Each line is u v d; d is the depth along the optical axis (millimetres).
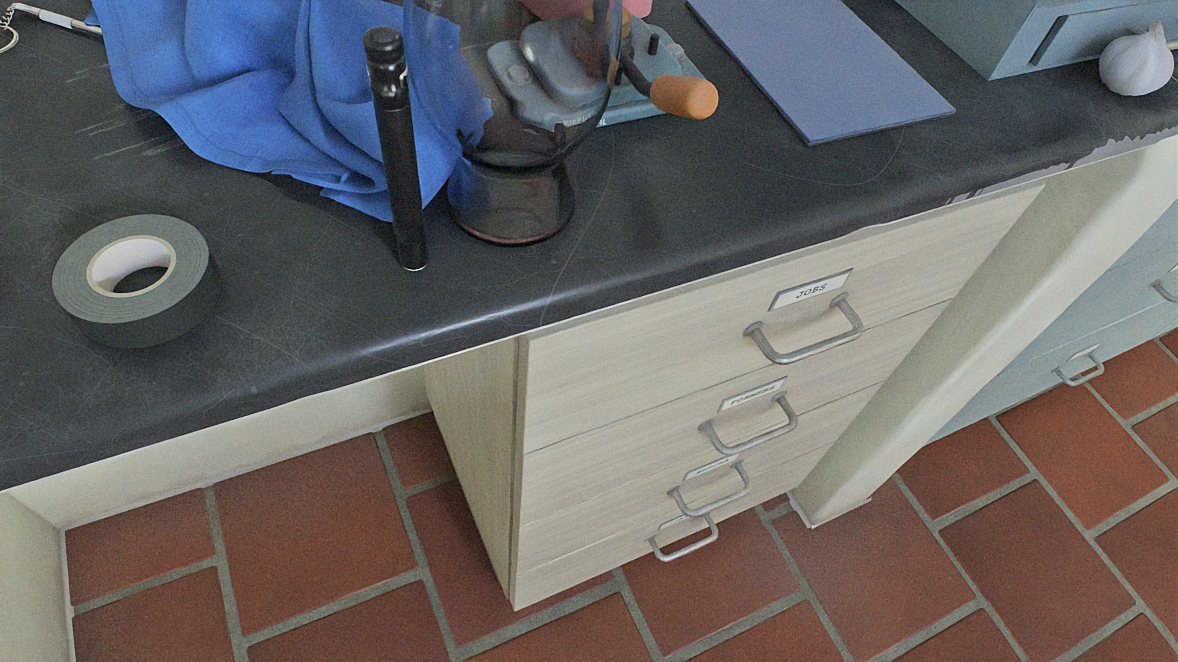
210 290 320
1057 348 1068
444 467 1154
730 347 586
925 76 516
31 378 293
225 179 371
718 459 819
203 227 351
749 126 454
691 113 356
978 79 524
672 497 862
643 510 851
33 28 423
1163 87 558
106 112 389
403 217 321
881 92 489
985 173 465
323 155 380
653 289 388
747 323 564
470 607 1035
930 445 1299
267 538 1053
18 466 281
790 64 494
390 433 1176
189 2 383
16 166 358
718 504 831
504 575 916
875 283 614
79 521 1026
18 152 364
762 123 457
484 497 862
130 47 417
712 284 492
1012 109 507
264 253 347
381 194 373
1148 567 1211
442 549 1078
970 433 1326
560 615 1047
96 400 292
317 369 320
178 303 302
